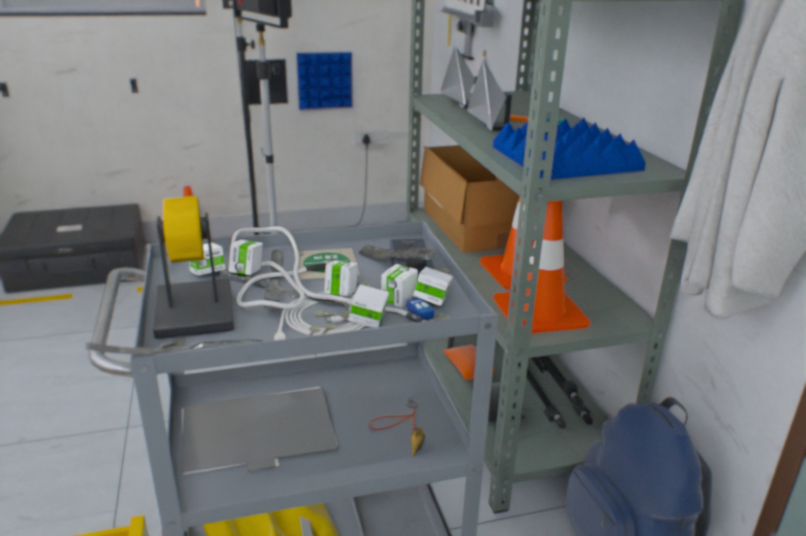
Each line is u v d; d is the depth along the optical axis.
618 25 1.723
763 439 1.379
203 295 1.124
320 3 2.962
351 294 1.185
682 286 1.403
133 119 2.969
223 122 3.075
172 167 3.103
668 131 1.573
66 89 2.849
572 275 1.875
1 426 2.016
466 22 2.636
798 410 1.280
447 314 1.130
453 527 1.711
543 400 1.947
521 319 1.498
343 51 3.077
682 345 1.601
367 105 3.215
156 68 2.904
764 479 1.387
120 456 1.913
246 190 3.241
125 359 2.340
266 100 2.270
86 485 1.811
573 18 1.931
